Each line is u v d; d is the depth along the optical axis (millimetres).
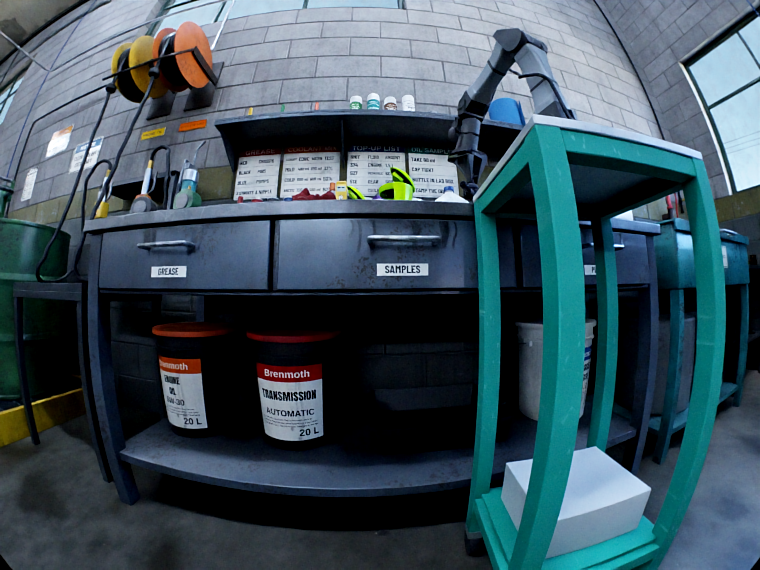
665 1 971
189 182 869
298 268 539
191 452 594
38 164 1135
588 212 500
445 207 559
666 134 1515
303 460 645
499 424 699
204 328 796
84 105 1203
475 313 1258
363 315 1226
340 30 1357
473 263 563
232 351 795
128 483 483
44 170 1139
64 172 1156
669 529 190
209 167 1234
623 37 1621
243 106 1272
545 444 242
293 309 1205
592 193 444
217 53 1294
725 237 633
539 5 1537
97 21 1273
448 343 1237
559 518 270
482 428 482
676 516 192
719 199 1169
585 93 1452
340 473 595
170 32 891
